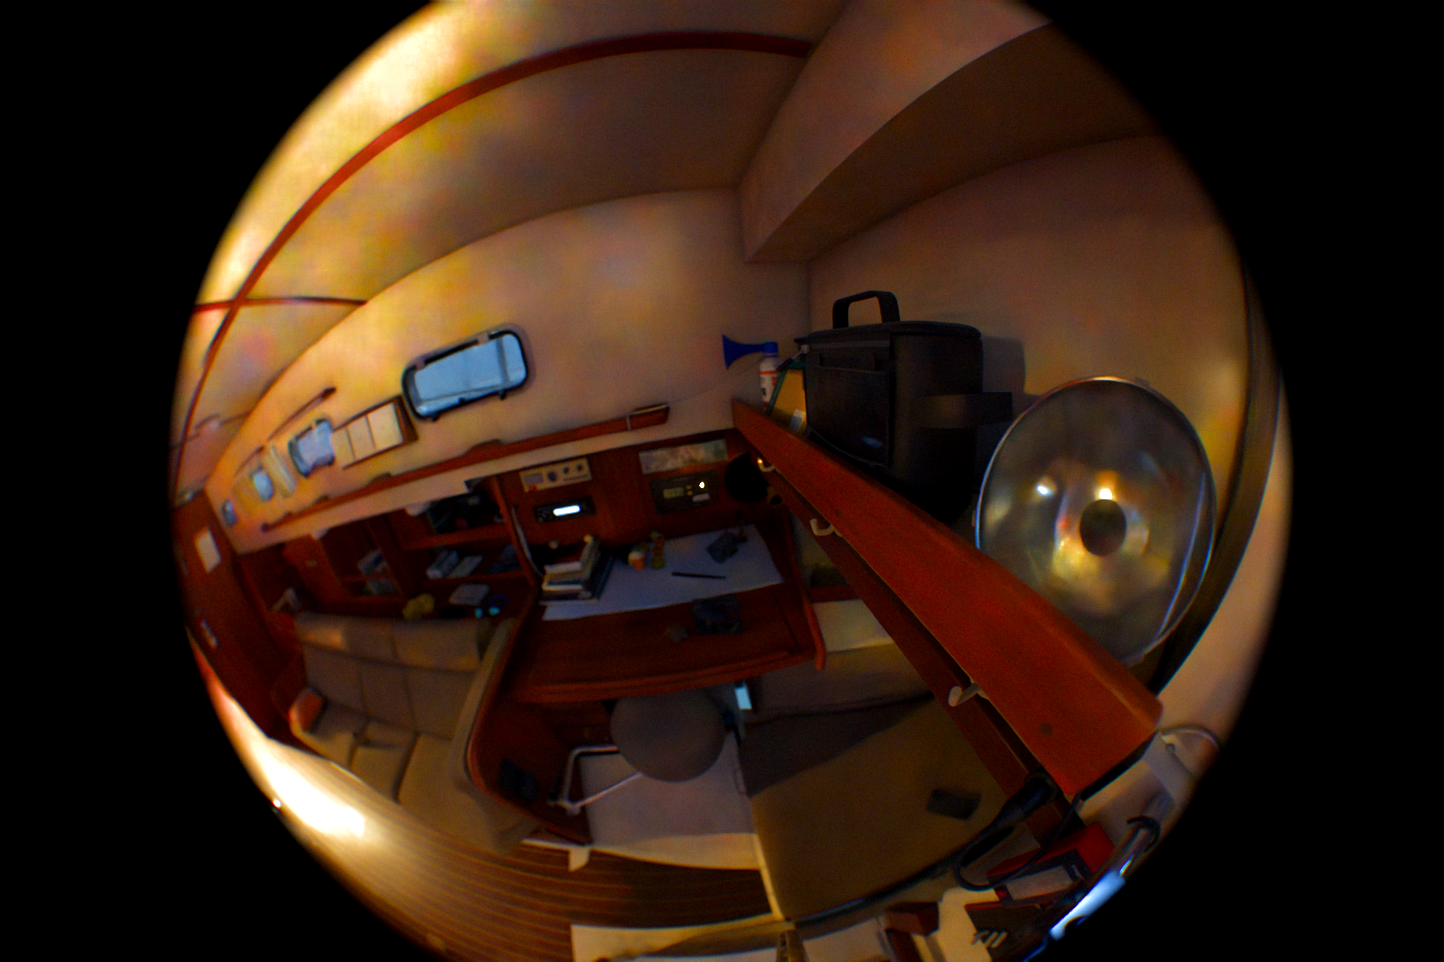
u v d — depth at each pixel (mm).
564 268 623
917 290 409
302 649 630
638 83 212
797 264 728
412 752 615
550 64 125
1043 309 218
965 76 67
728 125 346
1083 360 188
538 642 956
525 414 785
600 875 559
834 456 358
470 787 438
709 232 651
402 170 167
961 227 279
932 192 285
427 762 593
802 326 822
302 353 398
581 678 821
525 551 1106
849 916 261
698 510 1232
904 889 314
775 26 120
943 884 213
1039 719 94
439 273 520
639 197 571
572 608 1126
